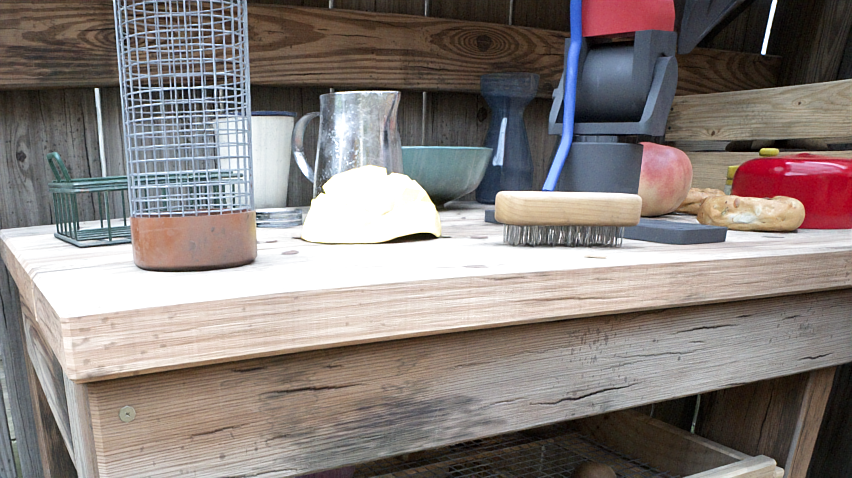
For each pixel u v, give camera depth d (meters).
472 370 0.386
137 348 0.298
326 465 0.370
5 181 0.766
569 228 0.453
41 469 0.910
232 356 0.317
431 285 0.344
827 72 1.098
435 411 0.386
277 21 0.781
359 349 0.353
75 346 0.287
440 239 0.485
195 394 0.327
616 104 0.511
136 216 0.383
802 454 0.604
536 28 0.915
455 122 0.959
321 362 0.347
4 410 0.863
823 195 0.596
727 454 0.637
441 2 0.885
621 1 0.478
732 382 0.489
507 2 0.921
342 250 0.431
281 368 0.339
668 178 0.672
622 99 0.505
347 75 0.838
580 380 0.423
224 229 0.358
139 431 0.322
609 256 0.404
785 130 0.873
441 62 0.879
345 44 0.822
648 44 0.476
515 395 0.406
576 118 0.543
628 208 0.429
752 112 0.906
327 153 0.599
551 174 0.520
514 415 0.411
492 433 0.409
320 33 0.806
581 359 0.417
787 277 0.458
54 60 0.708
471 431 0.402
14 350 0.841
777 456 0.609
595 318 0.410
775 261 0.446
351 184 0.474
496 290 0.361
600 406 0.439
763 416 0.615
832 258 0.472
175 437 0.330
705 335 0.457
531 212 0.427
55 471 0.781
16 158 0.762
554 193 0.427
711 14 0.616
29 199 0.784
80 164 0.792
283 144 0.729
